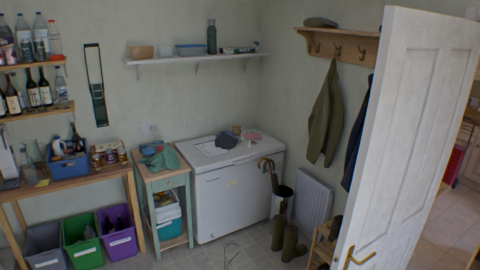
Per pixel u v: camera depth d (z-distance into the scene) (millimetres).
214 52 2357
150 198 2075
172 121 2551
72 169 1863
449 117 1215
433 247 2426
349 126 1978
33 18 1750
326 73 2075
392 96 876
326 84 1936
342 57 1898
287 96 2518
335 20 1909
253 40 2680
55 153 2007
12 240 1779
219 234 2532
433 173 1349
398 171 1105
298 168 2455
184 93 2514
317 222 2339
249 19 2580
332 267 1157
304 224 2507
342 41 1871
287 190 2595
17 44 1753
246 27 2594
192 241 2445
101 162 1977
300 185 2453
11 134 1918
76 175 1893
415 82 934
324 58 2065
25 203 2128
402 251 1547
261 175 2537
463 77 1180
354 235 1093
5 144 1719
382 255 1368
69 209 2340
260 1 2570
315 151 2152
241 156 2338
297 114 2444
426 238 2543
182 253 2413
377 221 1174
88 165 1925
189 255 2394
